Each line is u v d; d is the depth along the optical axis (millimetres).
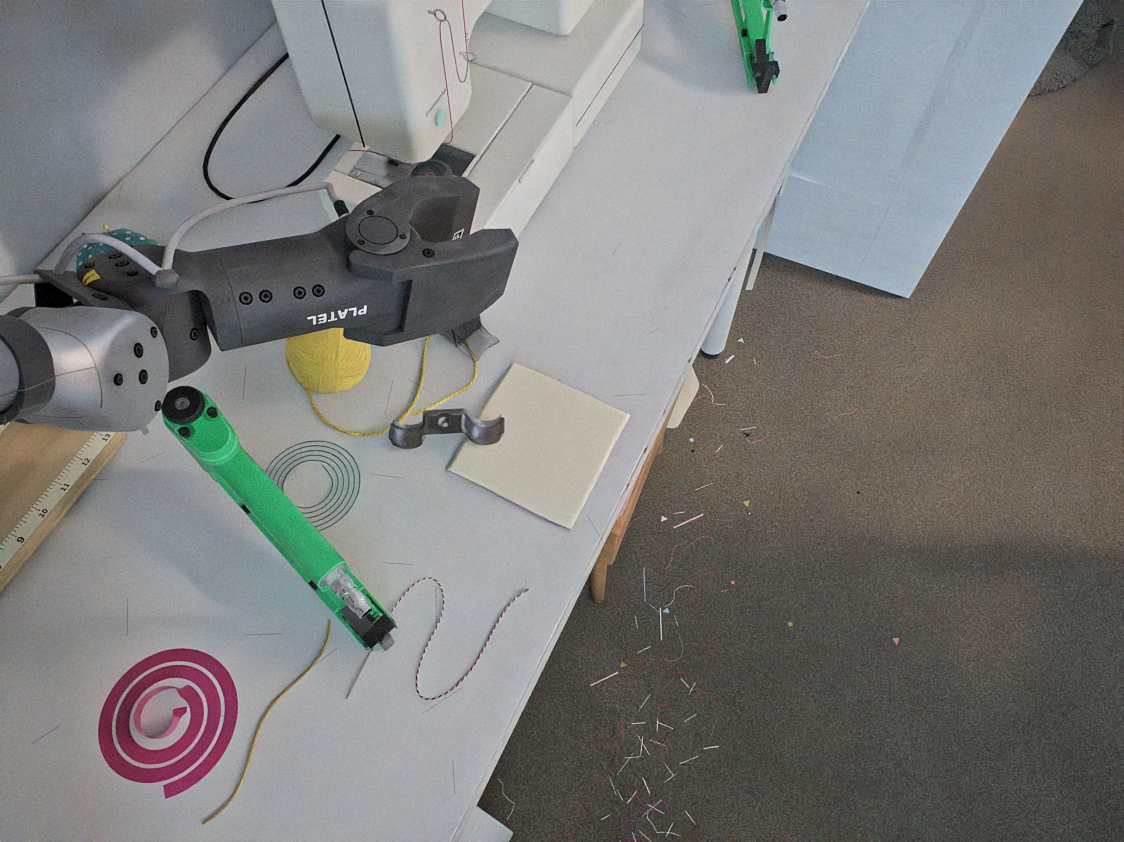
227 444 574
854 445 1567
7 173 769
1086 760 1310
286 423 747
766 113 921
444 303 603
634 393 758
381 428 744
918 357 1655
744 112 922
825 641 1399
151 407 479
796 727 1336
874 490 1524
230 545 694
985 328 1686
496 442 725
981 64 1252
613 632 1409
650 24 991
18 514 687
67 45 774
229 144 907
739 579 1449
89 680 645
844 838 1262
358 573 682
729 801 1287
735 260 827
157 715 632
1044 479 1531
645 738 1330
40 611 670
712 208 858
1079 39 2051
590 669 1381
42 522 684
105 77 822
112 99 839
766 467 1548
